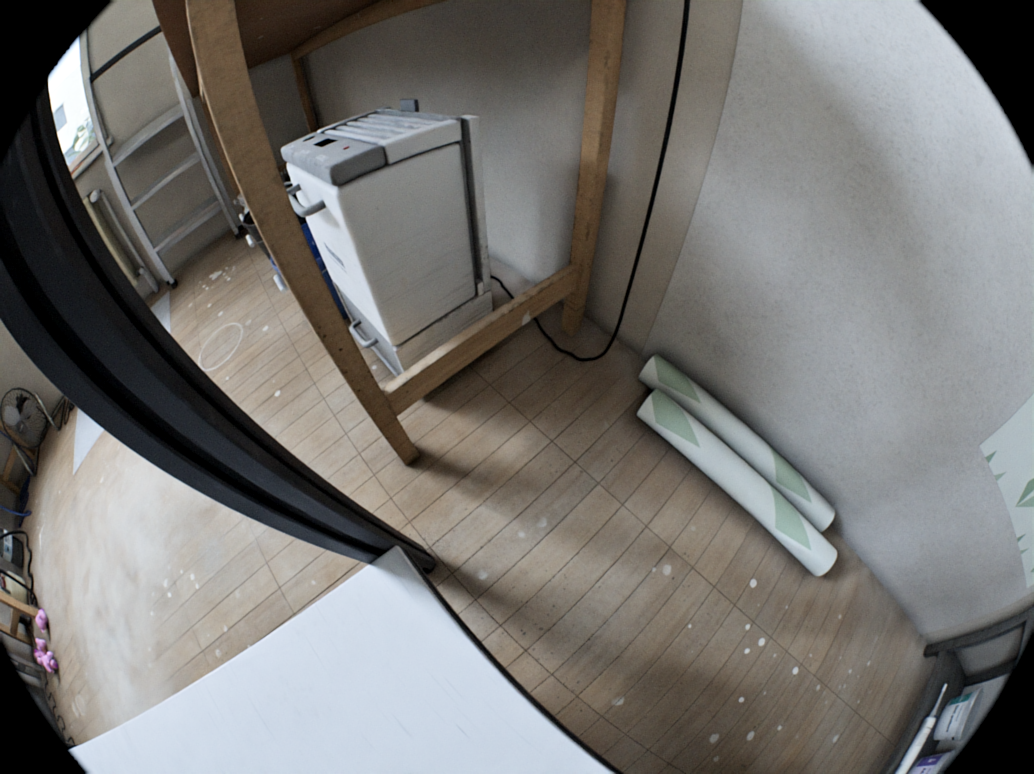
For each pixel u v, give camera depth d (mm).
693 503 601
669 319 644
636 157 470
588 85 365
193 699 204
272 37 396
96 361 64
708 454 589
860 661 353
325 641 290
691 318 600
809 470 541
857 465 433
